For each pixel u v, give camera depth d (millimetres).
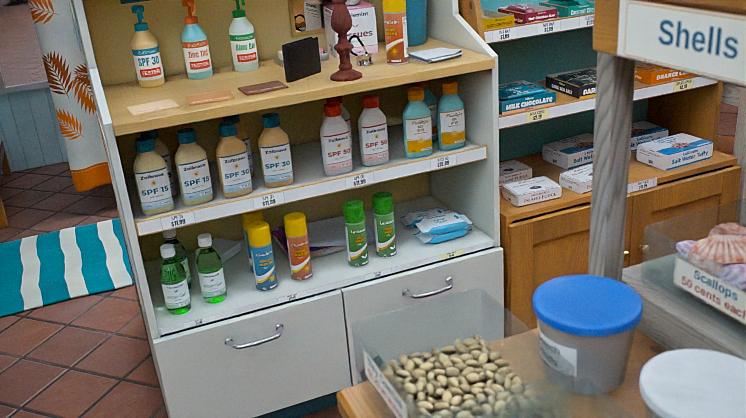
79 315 2656
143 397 2182
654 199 2193
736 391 613
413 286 1967
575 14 2112
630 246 2222
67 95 3278
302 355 1908
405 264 1958
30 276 2943
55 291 2802
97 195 3749
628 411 732
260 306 1835
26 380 2308
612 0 685
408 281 1956
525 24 2028
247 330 1822
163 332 1760
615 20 687
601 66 763
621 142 782
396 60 1837
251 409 1904
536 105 2098
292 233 1857
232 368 1842
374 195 1949
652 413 726
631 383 771
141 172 1691
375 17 1950
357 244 1929
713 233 860
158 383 2239
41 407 2176
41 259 3077
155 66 1819
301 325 1876
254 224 1837
